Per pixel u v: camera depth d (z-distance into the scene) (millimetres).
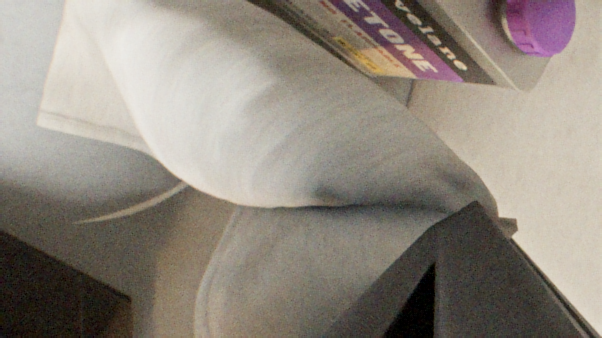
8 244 200
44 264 210
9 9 187
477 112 290
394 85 329
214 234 268
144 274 247
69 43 200
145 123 153
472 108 294
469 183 69
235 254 120
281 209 123
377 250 71
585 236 220
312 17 249
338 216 91
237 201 123
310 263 84
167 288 258
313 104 95
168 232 250
